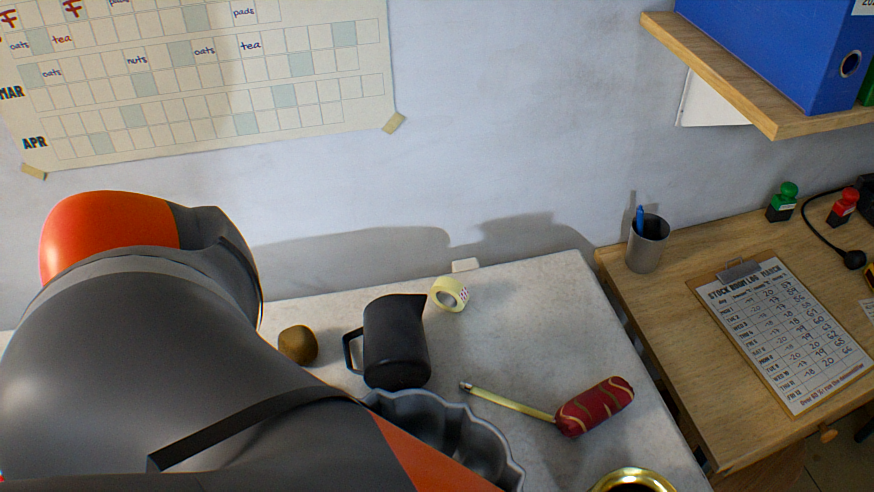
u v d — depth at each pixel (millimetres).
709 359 814
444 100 724
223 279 282
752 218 1115
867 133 1152
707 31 692
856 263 975
